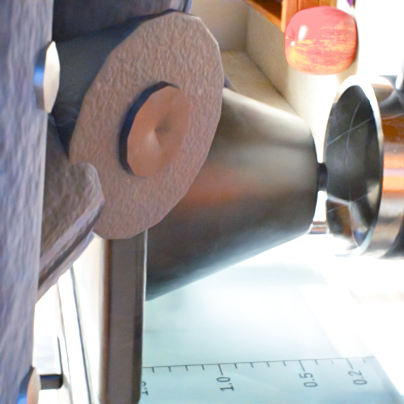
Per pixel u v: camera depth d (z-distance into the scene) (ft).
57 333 1.982
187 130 0.242
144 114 0.224
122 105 0.219
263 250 1.743
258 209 1.663
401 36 3.434
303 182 1.697
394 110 1.694
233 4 5.523
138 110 0.222
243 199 1.644
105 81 0.212
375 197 1.958
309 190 1.704
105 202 0.227
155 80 0.225
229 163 1.629
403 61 1.702
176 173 0.245
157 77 0.226
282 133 1.700
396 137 1.673
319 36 3.780
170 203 0.247
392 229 1.706
